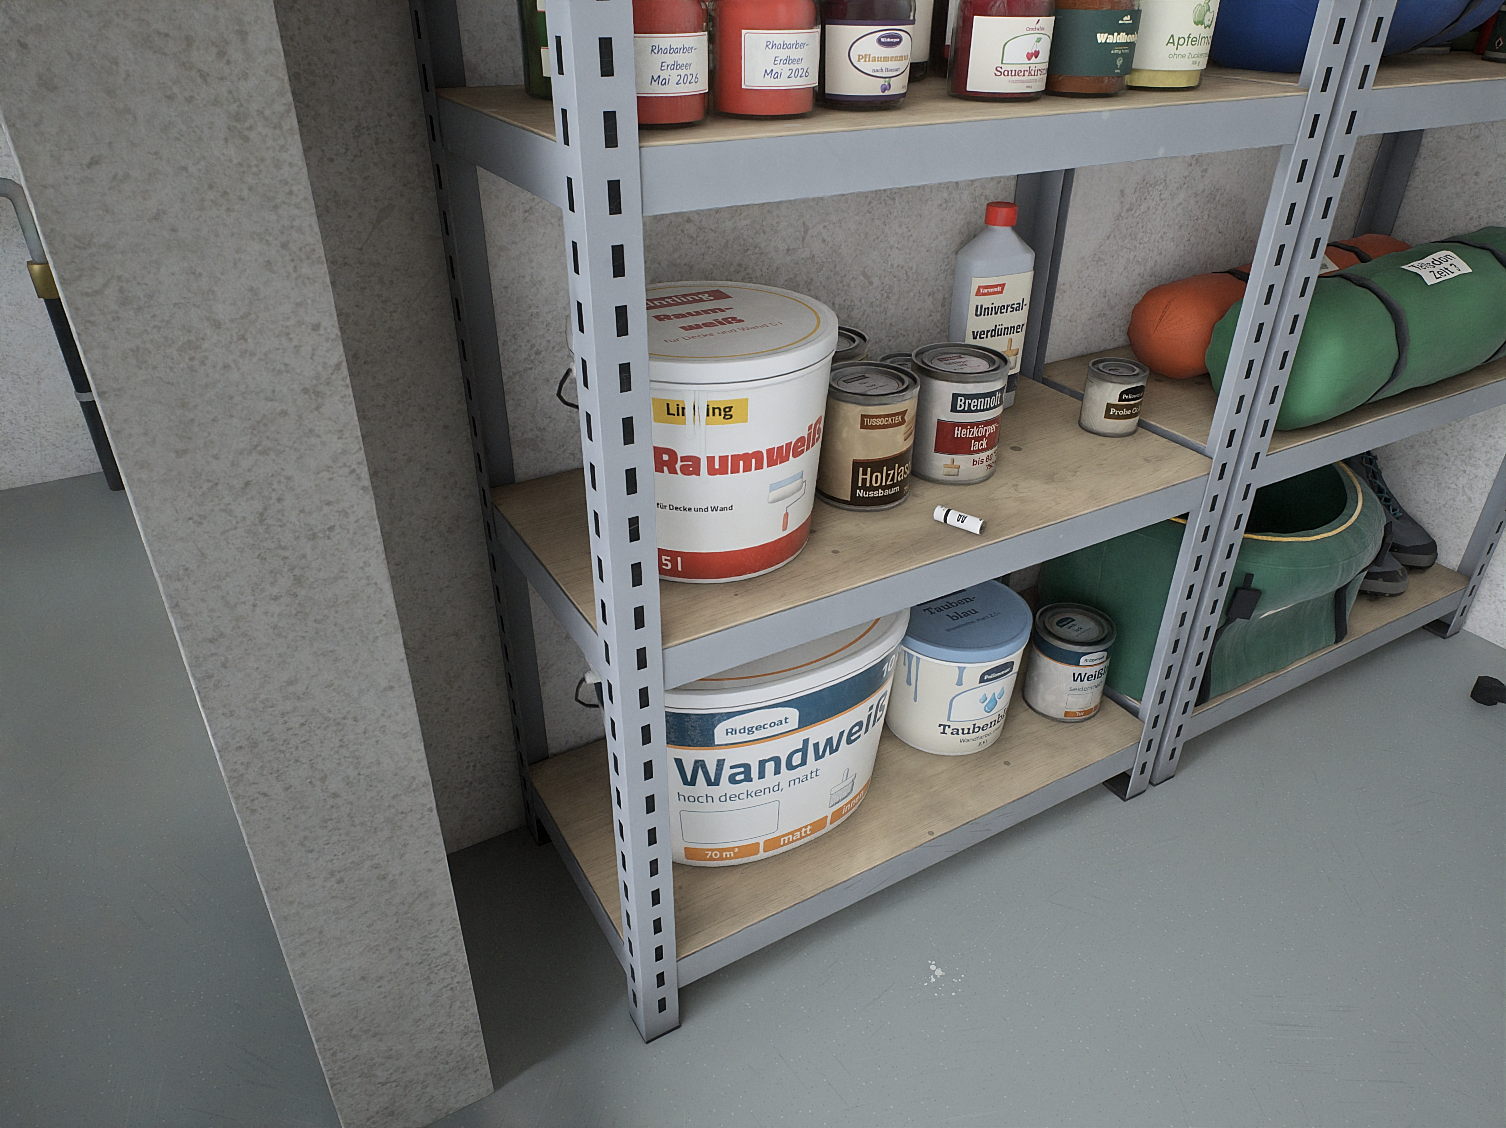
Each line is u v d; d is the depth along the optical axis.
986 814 1.168
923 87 0.898
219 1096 0.973
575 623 0.864
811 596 0.870
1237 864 1.237
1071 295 1.358
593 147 0.598
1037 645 1.290
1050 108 0.782
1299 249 0.997
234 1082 0.985
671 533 0.857
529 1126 0.951
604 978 1.089
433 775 1.173
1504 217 1.483
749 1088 0.985
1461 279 1.211
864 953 1.120
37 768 1.357
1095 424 1.168
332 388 0.612
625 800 0.860
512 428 1.031
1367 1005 1.072
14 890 1.182
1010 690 1.233
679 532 0.855
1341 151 0.957
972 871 1.222
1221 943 1.137
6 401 1.986
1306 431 1.188
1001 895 1.192
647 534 0.743
